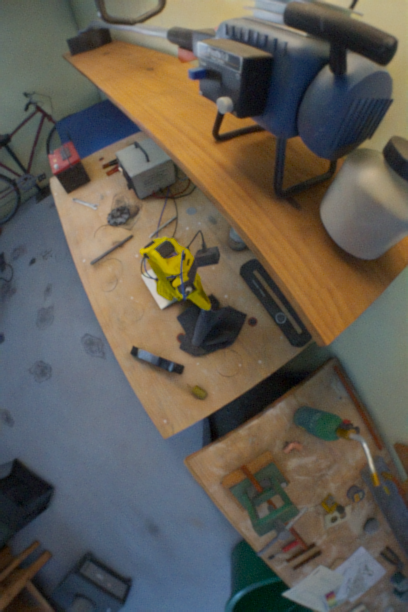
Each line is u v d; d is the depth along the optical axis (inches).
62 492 49.04
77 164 31.83
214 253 16.32
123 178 36.47
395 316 15.97
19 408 56.59
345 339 24.87
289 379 50.51
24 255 72.62
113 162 37.99
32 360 61.44
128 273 31.05
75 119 46.70
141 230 33.03
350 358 25.48
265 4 4.11
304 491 22.91
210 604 36.27
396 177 10.19
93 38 20.89
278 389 52.22
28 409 56.71
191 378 27.12
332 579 16.93
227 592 38.17
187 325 28.41
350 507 21.19
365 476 21.91
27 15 23.86
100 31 20.56
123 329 28.84
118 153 30.79
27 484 47.59
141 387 26.77
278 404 26.77
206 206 34.19
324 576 17.32
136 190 32.07
